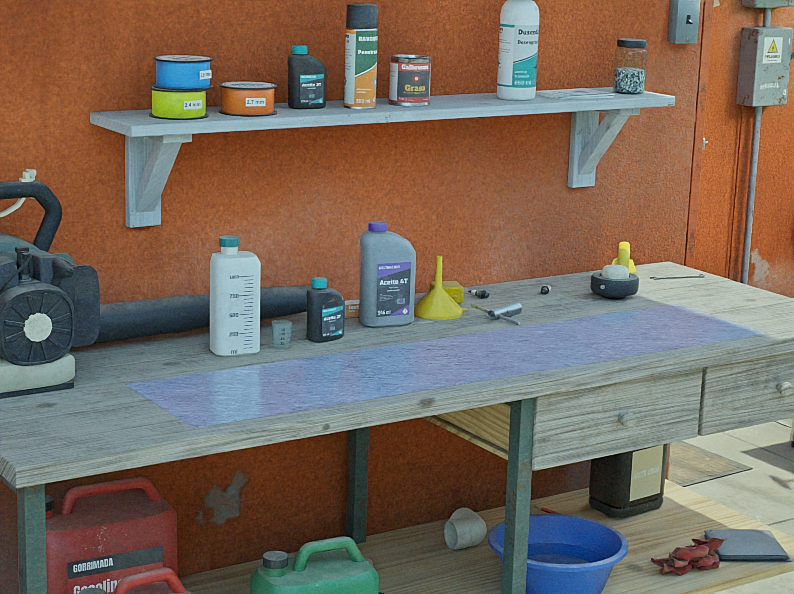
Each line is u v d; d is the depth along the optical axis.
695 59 4.049
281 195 3.480
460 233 3.765
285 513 3.665
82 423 2.754
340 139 3.531
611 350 3.301
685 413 3.357
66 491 3.352
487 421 3.293
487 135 3.746
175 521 3.213
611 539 3.546
